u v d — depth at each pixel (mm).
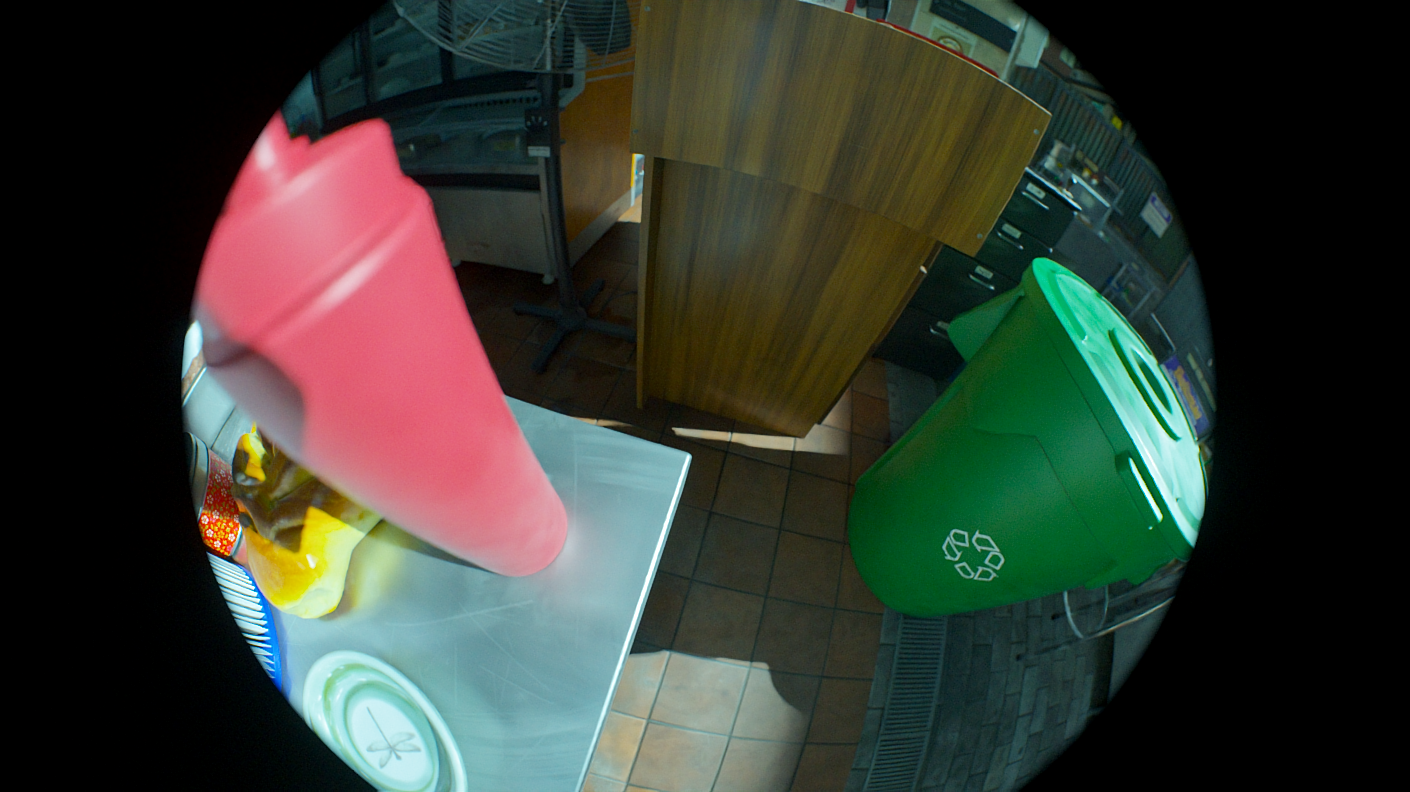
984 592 560
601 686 123
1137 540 241
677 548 945
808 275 725
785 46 305
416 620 121
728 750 625
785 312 820
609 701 120
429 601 129
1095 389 288
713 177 604
